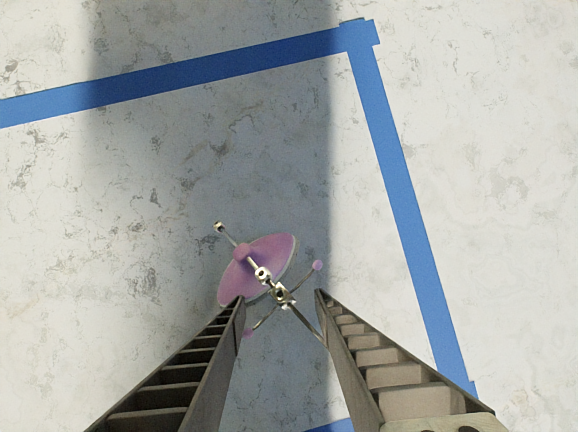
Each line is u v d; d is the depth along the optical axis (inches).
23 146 11.39
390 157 12.14
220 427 11.06
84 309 11.10
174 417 3.03
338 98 12.21
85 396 10.88
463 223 12.13
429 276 11.88
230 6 12.24
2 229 11.14
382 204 12.00
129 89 11.76
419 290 11.82
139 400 3.47
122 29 11.93
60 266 11.16
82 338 11.02
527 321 11.98
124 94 11.74
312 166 11.95
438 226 12.06
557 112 12.70
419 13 12.68
